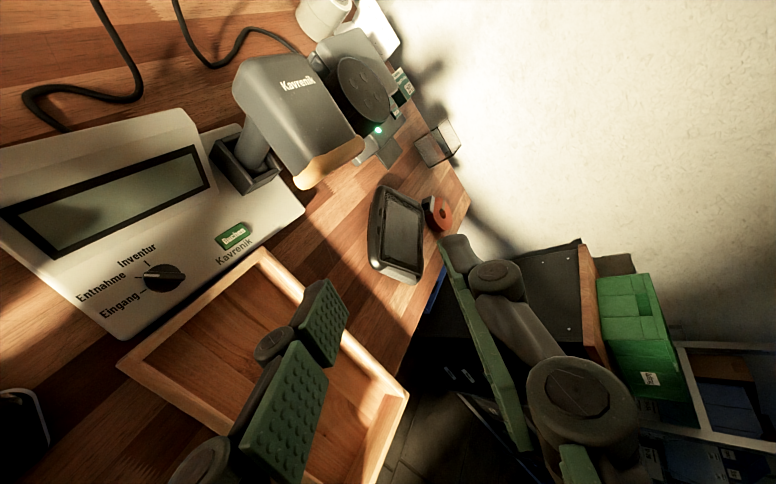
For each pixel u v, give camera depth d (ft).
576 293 3.377
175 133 0.745
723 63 2.379
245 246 0.986
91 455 0.696
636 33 2.495
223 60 1.172
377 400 1.311
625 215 3.563
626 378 3.316
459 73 3.387
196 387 0.847
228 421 0.799
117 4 0.963
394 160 1.684
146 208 0.767
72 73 0.838
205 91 1.109
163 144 0.732
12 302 0.665
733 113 2.523
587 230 3.911
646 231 3.579
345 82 1.015
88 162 0.614
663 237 3.533
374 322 1.454
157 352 0.803
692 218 3.261
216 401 0.874
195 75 1.096
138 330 0.745
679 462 6.691
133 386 0.776
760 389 4.323
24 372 0.654
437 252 2.039
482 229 4.734
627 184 3.322
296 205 1.175
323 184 1.427
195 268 0.865
